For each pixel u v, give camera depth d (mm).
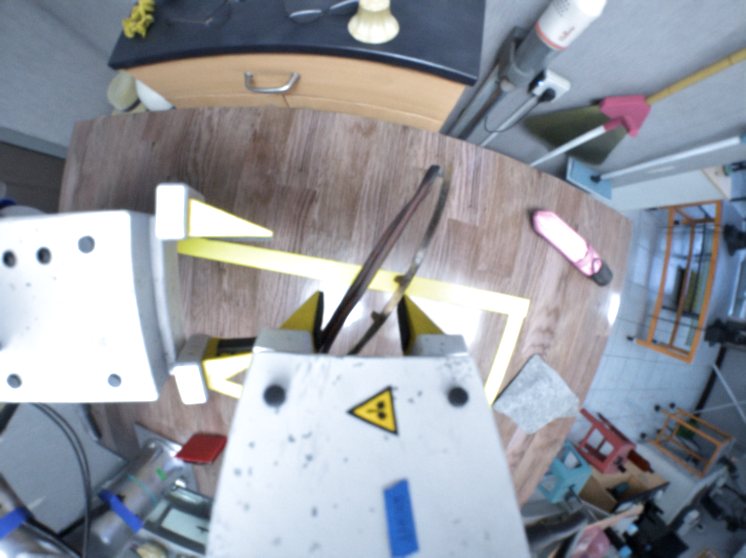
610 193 848
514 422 460
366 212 387
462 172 381
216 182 367
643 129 471
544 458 488
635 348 1390
